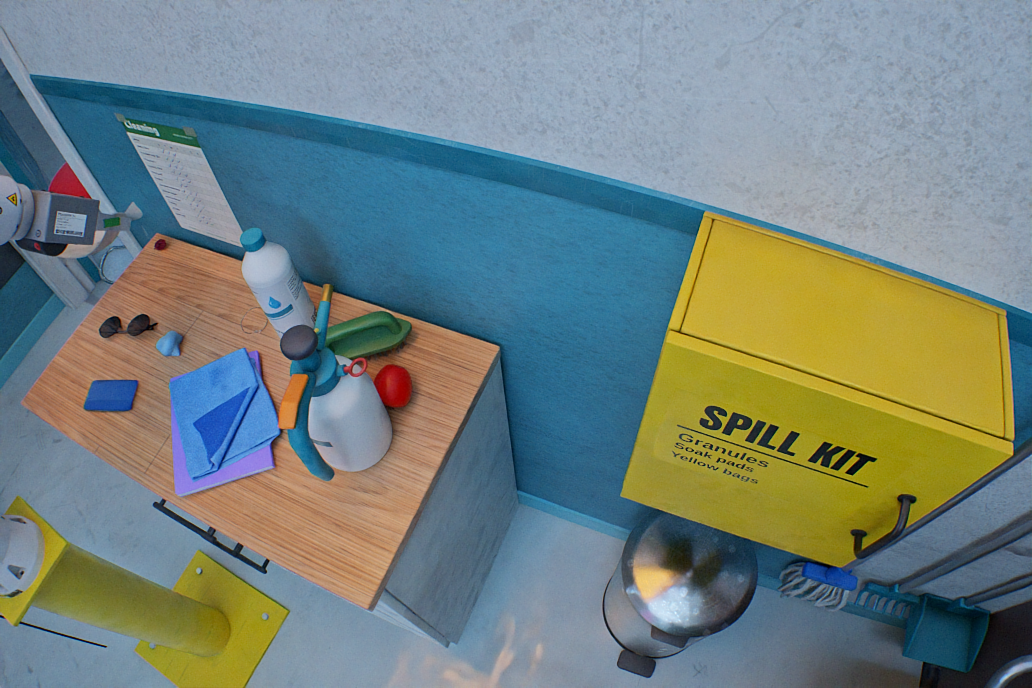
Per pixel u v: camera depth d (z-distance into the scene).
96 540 1.640
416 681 1.451
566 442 1.279
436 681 1.452
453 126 0.692
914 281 0.590
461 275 0.934
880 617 1.455
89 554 1.017
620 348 0.928
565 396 1.117
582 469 1.365
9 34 0.840
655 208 0.671
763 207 0.615
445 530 1.072
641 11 0.494
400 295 1.053
